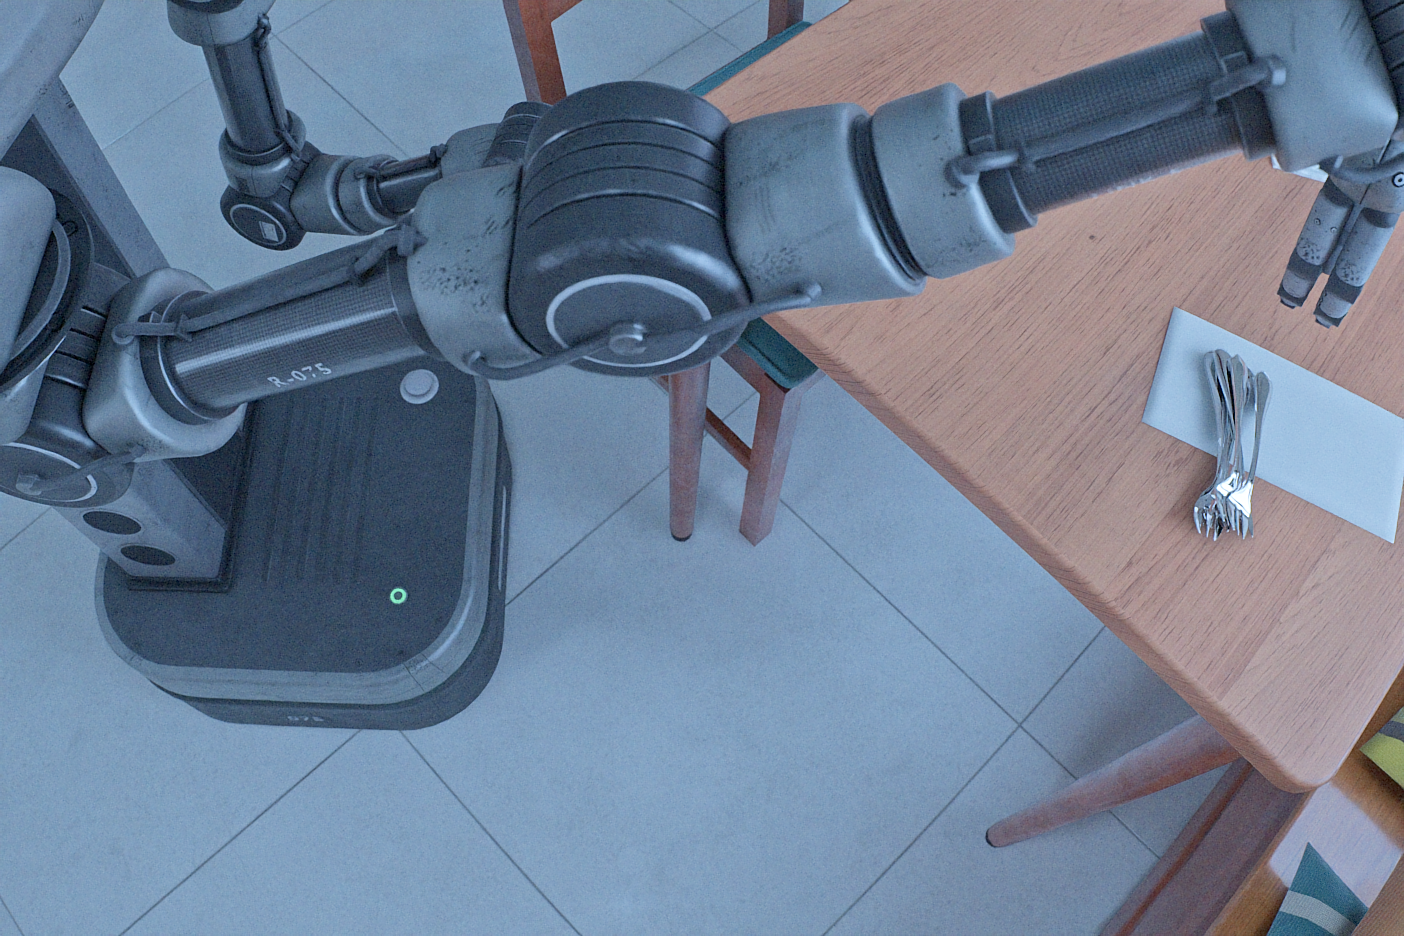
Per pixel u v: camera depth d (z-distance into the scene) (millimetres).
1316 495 721
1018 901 1297
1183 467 730
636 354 468
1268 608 684
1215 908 953
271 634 1175
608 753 1380
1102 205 831
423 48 1925
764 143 430
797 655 1440
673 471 1308
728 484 1547
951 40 910
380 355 507
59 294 500
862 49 901
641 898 1300
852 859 1323
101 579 1198
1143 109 365
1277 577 694
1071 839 1331
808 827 1341
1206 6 951
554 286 428
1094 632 1455
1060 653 1442
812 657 1439
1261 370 755
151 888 1282
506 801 1350
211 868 1298
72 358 549
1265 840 979
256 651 1166
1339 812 924
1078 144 379
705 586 1480
